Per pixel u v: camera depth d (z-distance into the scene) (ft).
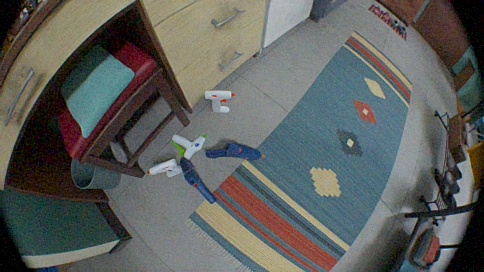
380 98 2.819
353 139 2.540
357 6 4.153
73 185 1.603
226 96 2.278
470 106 1.322
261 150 2.508
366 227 2.047
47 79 0.615
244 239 2.095
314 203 2.236
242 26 1.994
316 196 2.269
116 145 2.546
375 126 2.614
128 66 1.289
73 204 1.426
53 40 0.511
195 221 2.186
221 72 2.445
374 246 1.902
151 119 2.692
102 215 1.852
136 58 1.316
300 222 2.153
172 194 2.312
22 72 0.395
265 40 2.726
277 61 3.052
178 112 2.195
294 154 2.480
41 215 0.780
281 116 2.689
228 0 1.473
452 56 2.946
